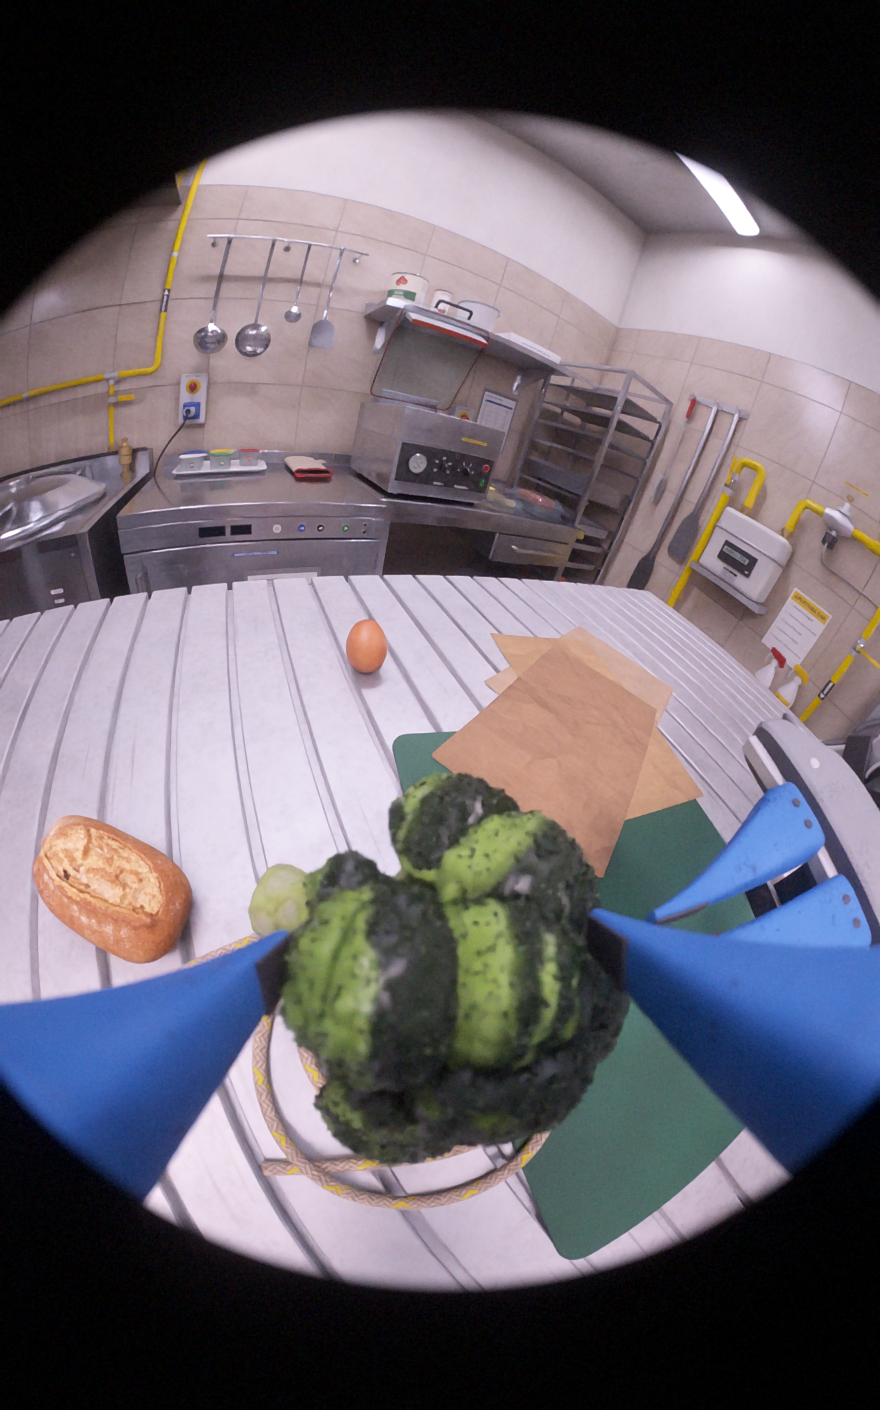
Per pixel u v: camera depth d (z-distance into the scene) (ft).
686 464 4.650
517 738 1.179
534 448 6.120
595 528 5.669
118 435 2.952
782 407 2.954
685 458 4.628
